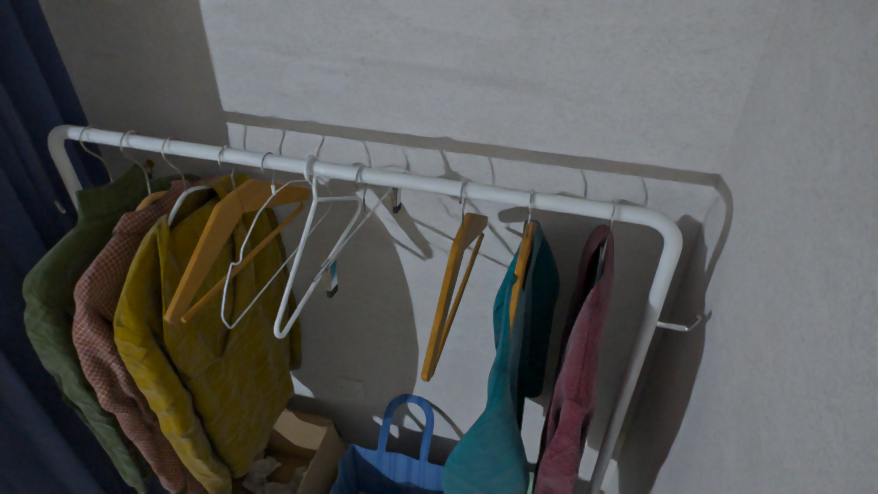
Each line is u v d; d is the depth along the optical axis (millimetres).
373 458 1567
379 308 1420
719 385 784
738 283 777
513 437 805
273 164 895
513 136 1039
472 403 1543
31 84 1101
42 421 1190
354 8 980
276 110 1151
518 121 1019
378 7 967
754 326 691
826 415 488
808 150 620
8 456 1183
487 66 975
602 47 904
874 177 476
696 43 863
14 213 1084
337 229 1300
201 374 1088
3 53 1064
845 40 575
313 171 880
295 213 1170
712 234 952
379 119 1097
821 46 633
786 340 594
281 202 1106
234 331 1174
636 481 1225
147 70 1182
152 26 1115
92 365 976
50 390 1261
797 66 695
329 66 1059
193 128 1240
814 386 518
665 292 835
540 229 1063
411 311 1394
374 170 860
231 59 1109
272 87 1121
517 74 969
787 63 732
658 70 901
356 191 1218
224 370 1171
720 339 814
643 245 1099
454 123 1057
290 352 1537
